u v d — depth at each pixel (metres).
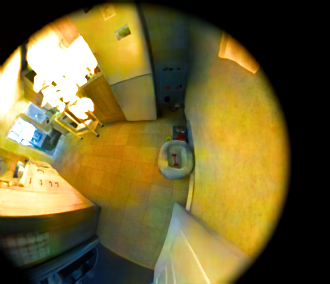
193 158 0.592
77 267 0.311
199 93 0.426
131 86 0.633
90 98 0.896
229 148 0.211
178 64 0.488
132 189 0.841
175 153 0.732
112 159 1.102
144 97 0.738
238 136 0.151
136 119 1.141
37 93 0.743
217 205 0.230
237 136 0.156
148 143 0.985
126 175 0.931
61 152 2.082
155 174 0.812
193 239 0.180
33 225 0.178
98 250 0.641
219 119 0.264
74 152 1.645
